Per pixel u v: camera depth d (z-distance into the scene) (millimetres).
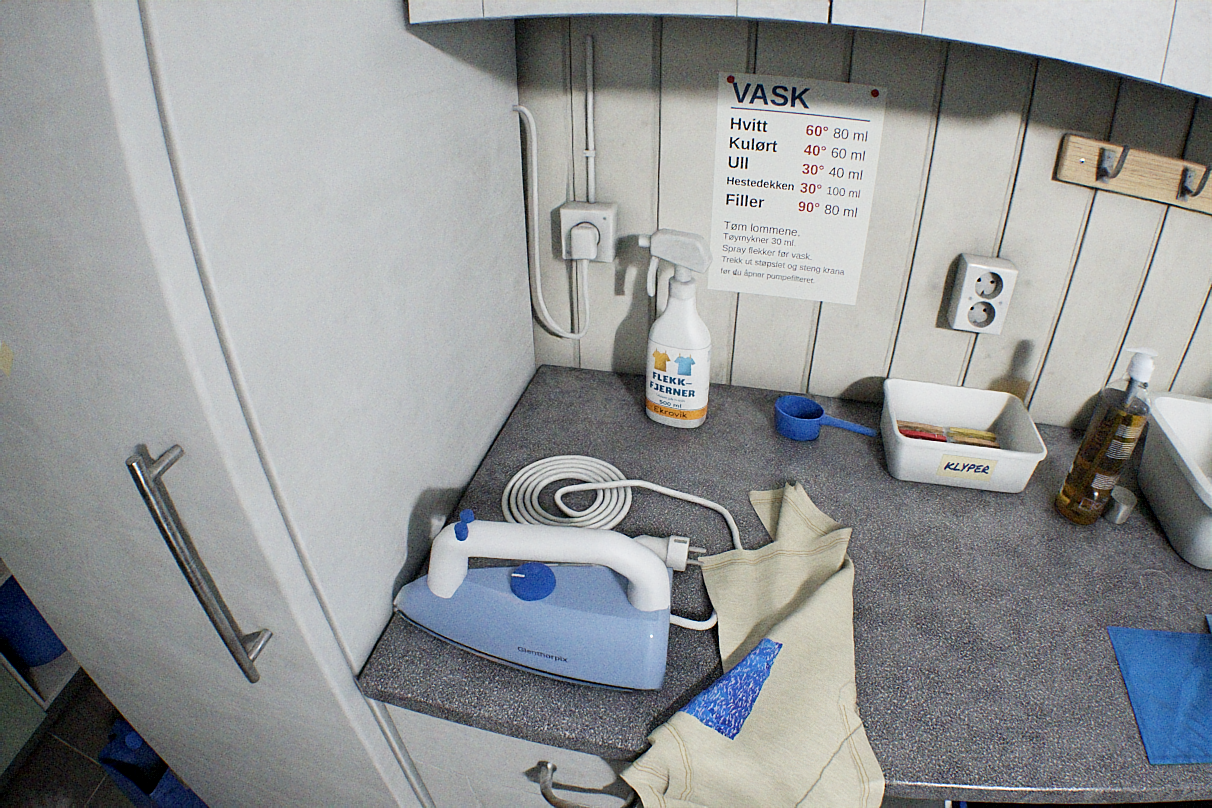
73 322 367
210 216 354
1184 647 555
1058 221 750
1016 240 780
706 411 911
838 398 969
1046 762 480
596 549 532
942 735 517
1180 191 660
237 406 406
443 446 741
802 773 492
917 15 419
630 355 1014
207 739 780
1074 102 664
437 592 584
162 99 301
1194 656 543
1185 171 645
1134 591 630
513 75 787
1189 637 564
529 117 804
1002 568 677
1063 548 696
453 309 724
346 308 519
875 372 937
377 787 682
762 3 443
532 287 986
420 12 495
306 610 504
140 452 425
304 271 456
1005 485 775
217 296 372
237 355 398
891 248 831
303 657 531
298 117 416
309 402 484
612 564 536
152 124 297
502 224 831
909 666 581
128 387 388
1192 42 363
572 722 547
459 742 637
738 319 942
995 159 732
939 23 418
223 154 354
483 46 687
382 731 657
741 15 451
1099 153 673
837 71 725
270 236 413
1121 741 483
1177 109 624
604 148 845
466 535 546
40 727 1282
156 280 329
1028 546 703
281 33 378
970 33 416
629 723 546
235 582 489
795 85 746
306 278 460
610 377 1020
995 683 555
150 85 289
